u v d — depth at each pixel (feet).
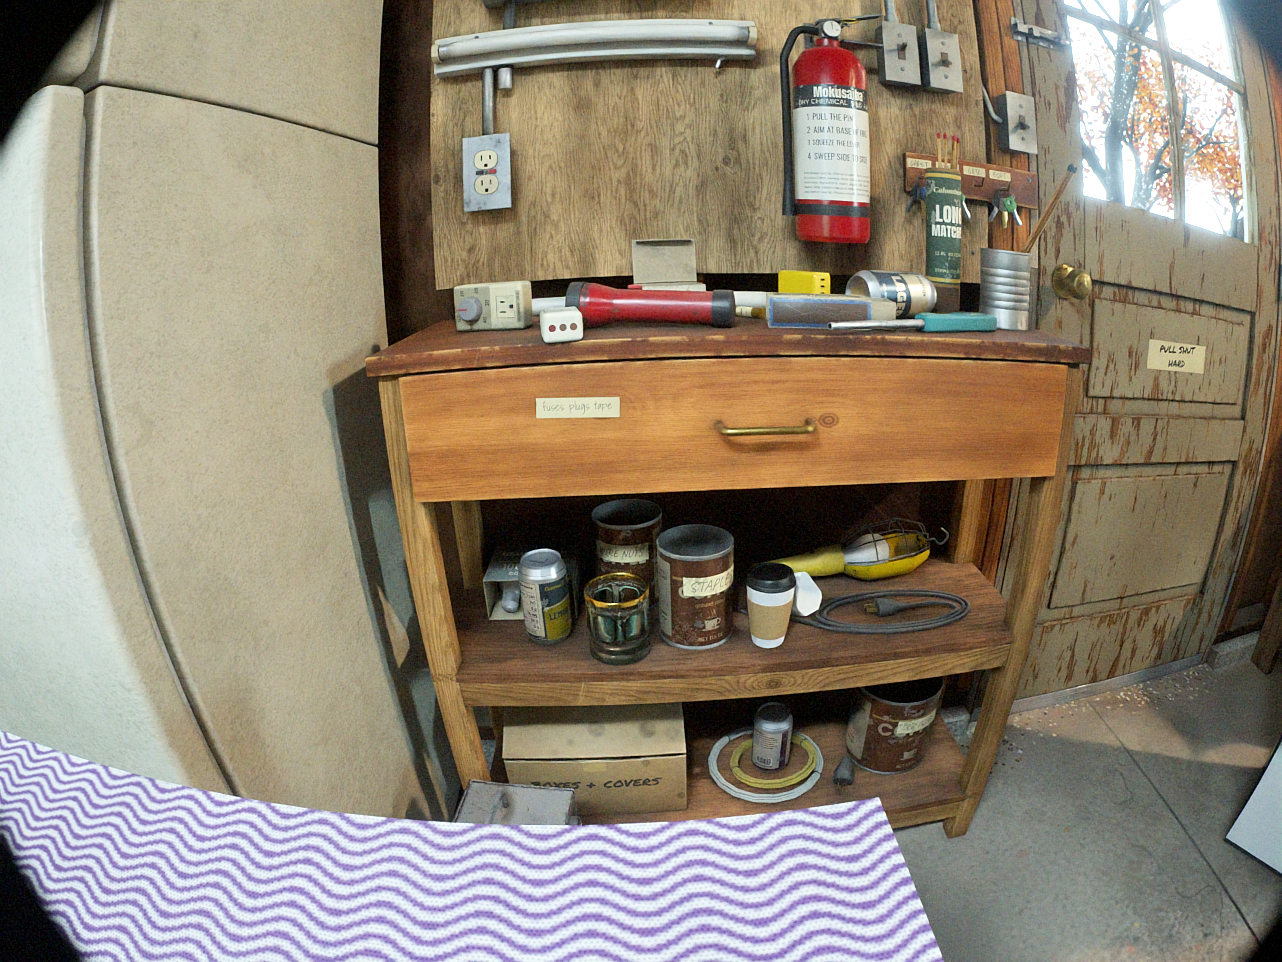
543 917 0.781
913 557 3.355
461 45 2.542
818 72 2.560
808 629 3.104
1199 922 2.252
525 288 2.648
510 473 2.475
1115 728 4.083
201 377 1.559
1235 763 3.336
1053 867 3.053
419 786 3.167
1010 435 2.513
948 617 3.073
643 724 3.345
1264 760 3.236
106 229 1.046
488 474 2.472
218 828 0.844
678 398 2.407
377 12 2.459
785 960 0.704
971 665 2.956
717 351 2.350
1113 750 3.871
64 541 1.040
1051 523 2.709
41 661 1.155
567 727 3.325
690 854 0.896
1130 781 3.540
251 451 1.863
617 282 3.560
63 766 0.862
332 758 2.234
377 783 2.628
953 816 3.417
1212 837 2.809
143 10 0.905
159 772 1.280
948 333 2.493
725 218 3.131
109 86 0.904
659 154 3.002
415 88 3.079
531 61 2.698
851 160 2.709
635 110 2.914
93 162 0.941
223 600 1.647
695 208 3.107
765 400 2.423
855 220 2.827
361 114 2.530
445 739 3.743
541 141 2.946
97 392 1.135
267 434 1.970
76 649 1.141
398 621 3.181
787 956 0.710
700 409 2.425
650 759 3.246
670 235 3.151
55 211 0.845
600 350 2.329
